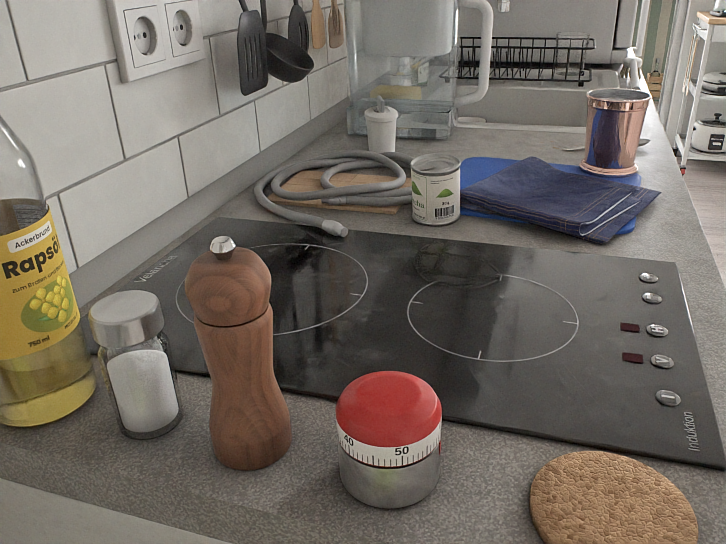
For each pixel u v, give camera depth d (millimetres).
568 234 687
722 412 425
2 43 496
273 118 971
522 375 462
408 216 757
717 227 2884
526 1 1583
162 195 724
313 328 530
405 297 572
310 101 1099
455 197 717
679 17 3586
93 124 605
